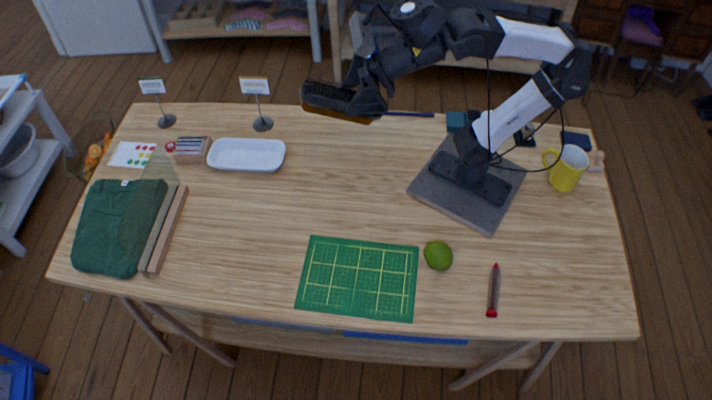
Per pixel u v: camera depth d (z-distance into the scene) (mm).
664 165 2017
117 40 2714
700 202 1860
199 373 1520
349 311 865
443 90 2388
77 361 1534
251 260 945
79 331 1614
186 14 2587
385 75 720
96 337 1600
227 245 970
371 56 698
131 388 1477
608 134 2160
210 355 1563
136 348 1577
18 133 2039
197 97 2450
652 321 1524
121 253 940
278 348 1376
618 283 861
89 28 2641
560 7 1830
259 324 1422
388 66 718
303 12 2567
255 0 2707
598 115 2251
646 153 2071
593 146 1105
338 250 949
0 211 1785
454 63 2222
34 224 1956
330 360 1544
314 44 2481
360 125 1175
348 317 860
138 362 1542
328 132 1165
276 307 878
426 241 956
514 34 677
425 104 2323
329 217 1004
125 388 1476
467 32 660
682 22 1924
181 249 967
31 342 1576
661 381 1373
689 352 1426
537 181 1041
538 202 1003
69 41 2750
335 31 2149
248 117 1215
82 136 2325
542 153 1018
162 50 2608
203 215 1022
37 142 2100
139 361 1544
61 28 2654
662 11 2061
